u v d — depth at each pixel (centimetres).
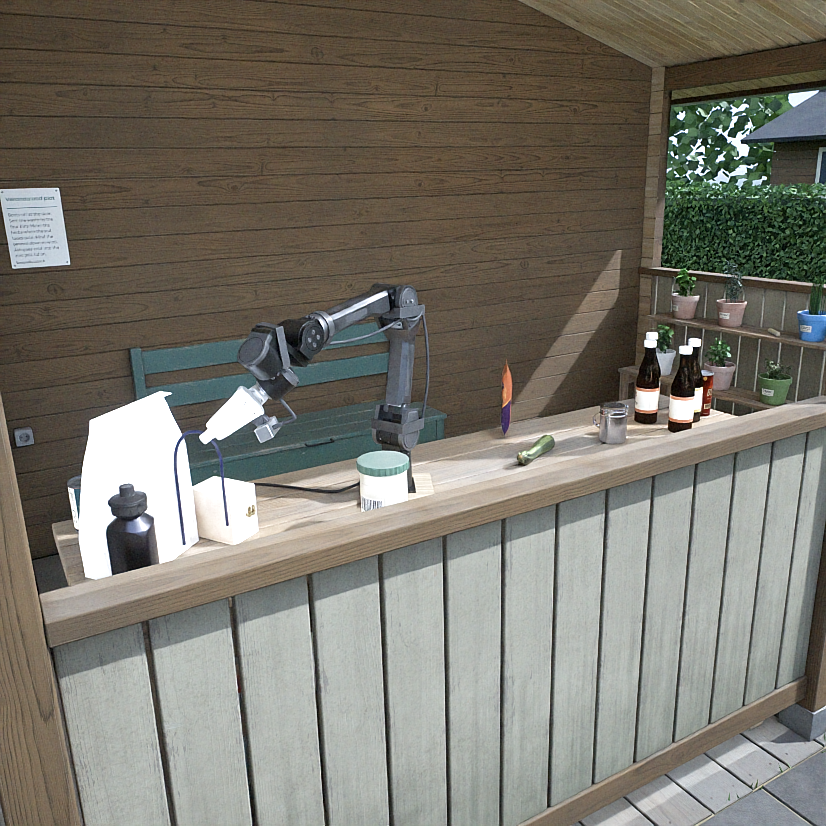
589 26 396.4
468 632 143.7
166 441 137.7
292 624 123.9
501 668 151.7
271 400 367.4
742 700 197.4
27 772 104.2
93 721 110.9
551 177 418.5
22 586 98.1
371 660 133.8
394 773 142.8
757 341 407.2
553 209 424.3
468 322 413.7
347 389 386.5
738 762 206.0
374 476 142.5
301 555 117.7
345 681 132.0
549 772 166.3
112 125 305.8
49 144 296.5
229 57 321.6
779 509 185.4
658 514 163.2
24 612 99.0
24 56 285.8
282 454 327.4
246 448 323.0
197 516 148.0
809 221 826.6
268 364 127.8
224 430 125.7
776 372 359.4
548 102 406.1
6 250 297.6
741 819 188.0
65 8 288.7
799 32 350.8
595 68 416.1
